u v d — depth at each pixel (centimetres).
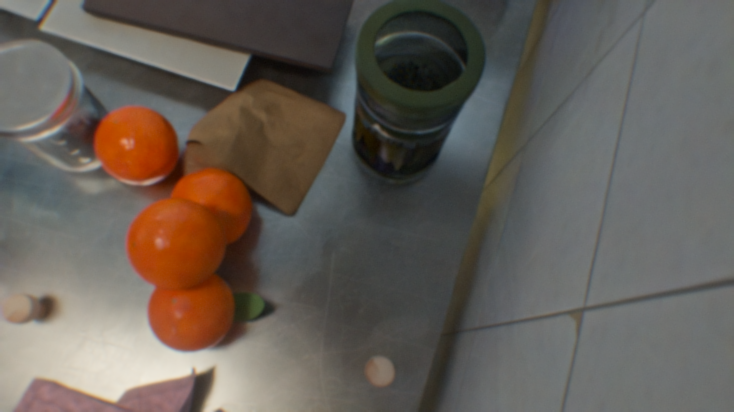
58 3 52.7
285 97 53.8
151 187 51.6
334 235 51.1
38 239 49.5
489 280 45.6
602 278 24.0
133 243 37.3
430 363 47.9
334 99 55.7
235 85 50.9
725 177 17.5
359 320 48.7
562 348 25.7
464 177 53.7
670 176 21.1
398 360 47.8
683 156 20.6
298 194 51.4
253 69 56.3
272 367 47.0
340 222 51.5
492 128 55.6
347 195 52.4
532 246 36.4
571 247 29.1
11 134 40.5
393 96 36.3
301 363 47.3
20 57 41.8
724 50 20.3
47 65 41.7
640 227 22.1
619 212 24.6
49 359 46.2
